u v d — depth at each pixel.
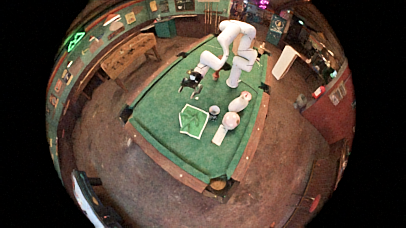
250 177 1.123
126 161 1.240
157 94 0.895
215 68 0.533
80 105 1.737
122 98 1.859
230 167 0.564
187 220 0.814
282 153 1.221
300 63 2.729
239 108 0.741
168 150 0.630
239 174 0.535
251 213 0.791
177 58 1.097
